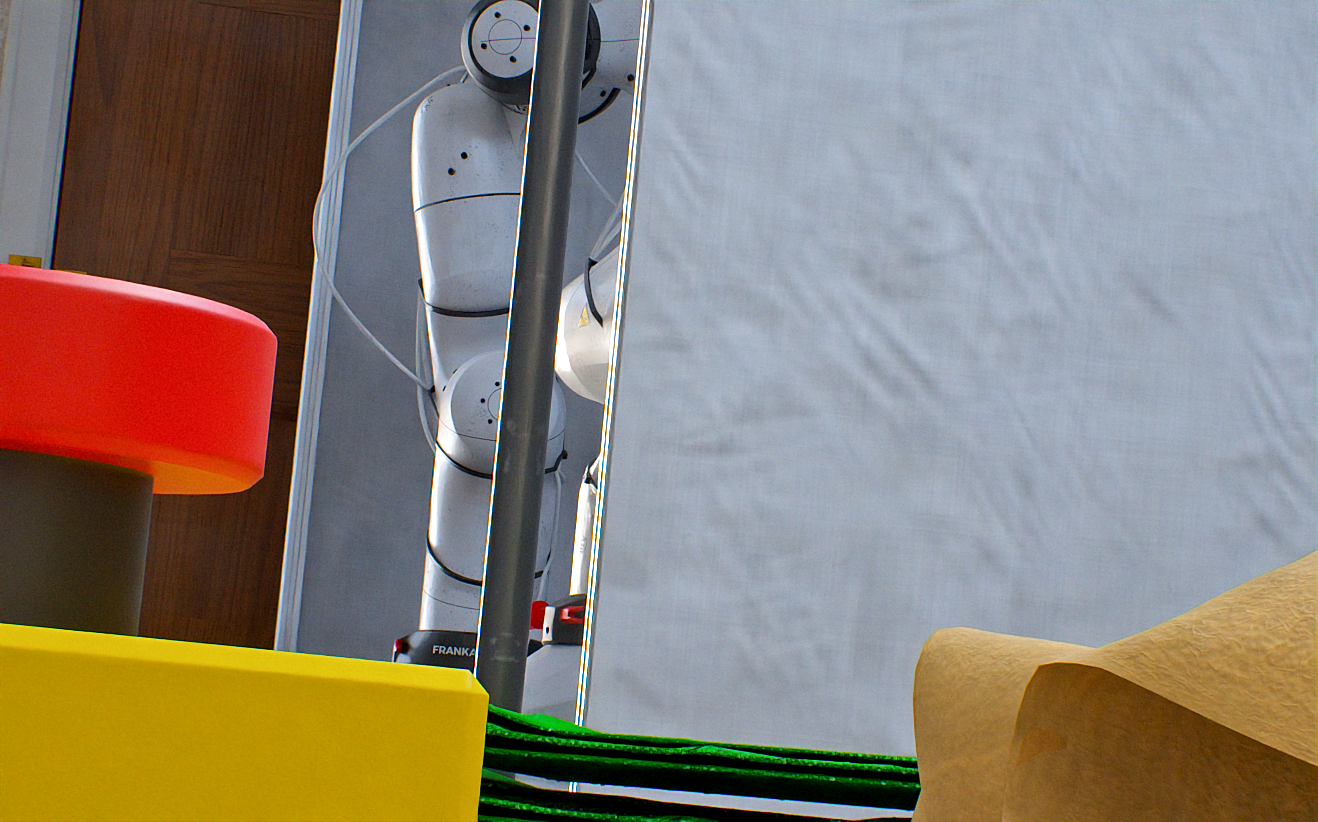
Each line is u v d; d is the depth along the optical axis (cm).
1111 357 198.8
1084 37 199.7
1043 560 196.3
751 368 193.9
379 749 23.1
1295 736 33.7
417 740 23.2
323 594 356.9
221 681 23.0
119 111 396.5
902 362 195.3
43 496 25.1
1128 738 36.4
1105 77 200.2
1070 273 198.3
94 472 25.4
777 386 194.1
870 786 88.2
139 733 22.8
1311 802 36.0
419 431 361.8
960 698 42.0
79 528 25.3
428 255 315.3
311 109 401.4
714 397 193.2
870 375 195.3
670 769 89.0
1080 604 197.1
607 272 247.3
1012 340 196.5
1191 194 199.7
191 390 25.0
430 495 361.4
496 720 106.9
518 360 126.3
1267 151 201.2
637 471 191.7
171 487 27.1
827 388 194.7
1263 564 199.5
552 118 127.3
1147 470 197.9
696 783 100.8
